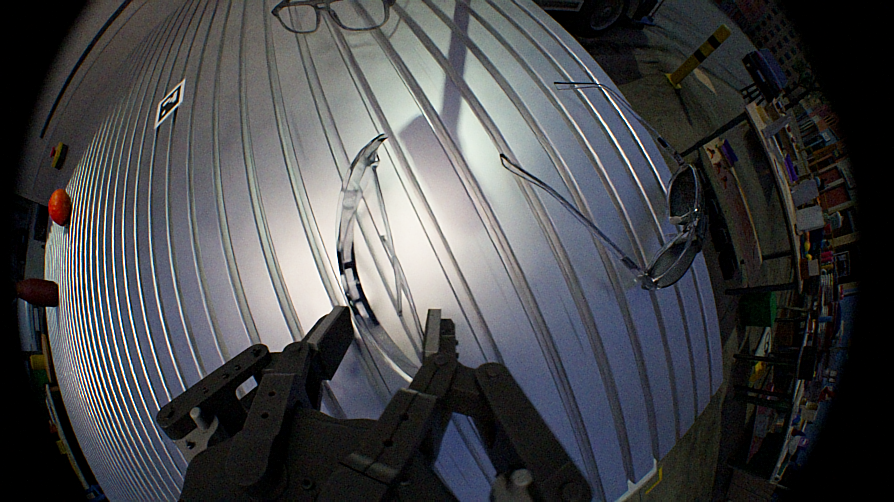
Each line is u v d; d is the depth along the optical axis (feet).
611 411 0.500
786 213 1.521
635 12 3.357
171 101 0.599
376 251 0.581
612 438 0.487
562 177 0.625
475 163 0.582
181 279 0.504
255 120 0.584
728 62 6.497
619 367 0.520
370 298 0.526
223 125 0.580
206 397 0.184
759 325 2.817
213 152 0.571
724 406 3.141
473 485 0.463
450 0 0.698
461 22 0.672
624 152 0.617
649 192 0.601
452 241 0.551
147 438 0.383
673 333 0.538
